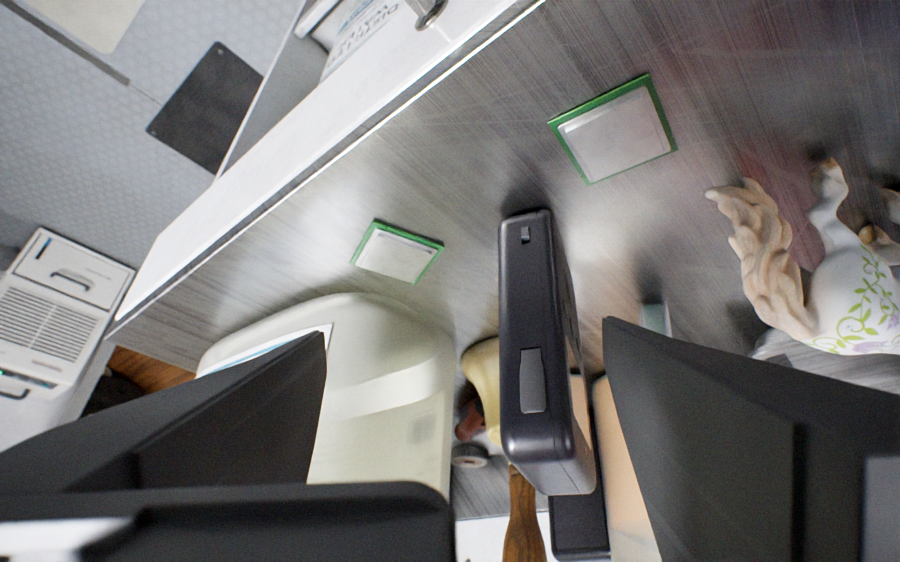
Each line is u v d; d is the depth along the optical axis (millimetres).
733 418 70
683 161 195
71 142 1424
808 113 175
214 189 337
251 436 87
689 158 194
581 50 160
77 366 1662
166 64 1209
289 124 282
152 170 1501
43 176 1541
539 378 166
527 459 160
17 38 1170
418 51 196
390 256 245
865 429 55
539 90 172
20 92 1293
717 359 84
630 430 110
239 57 1186
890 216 192
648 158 188
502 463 512
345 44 520
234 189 295
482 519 497
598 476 375
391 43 227
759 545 66
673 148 188
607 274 257
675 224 224
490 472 516
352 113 214
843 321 155
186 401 76
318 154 221
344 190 216
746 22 150
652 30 153
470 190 213
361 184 213
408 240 237
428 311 295
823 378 72
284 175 237
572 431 157
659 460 95
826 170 182
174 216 1670
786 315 155
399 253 243
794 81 165
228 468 79
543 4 149
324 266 263
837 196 176
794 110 174
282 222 235
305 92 596
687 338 307
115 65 1217
